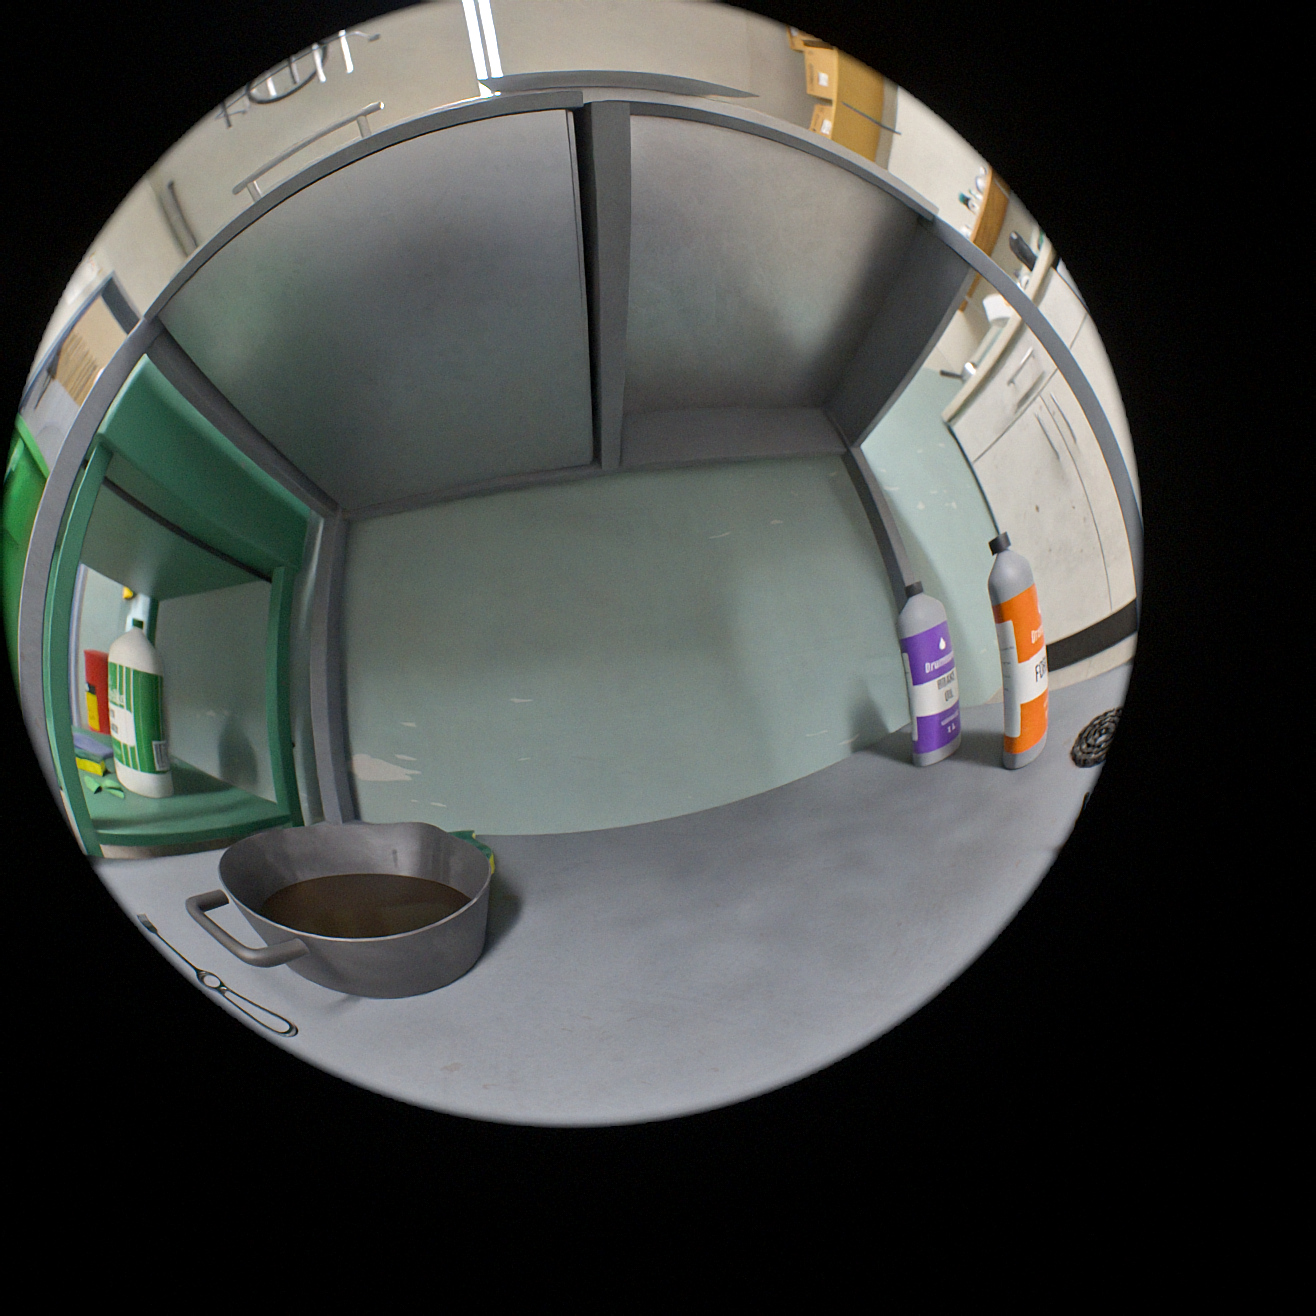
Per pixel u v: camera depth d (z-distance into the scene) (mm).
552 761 476
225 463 363
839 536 566
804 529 577
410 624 566
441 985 93
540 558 593
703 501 610
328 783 411
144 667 241
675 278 370
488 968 123
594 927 179
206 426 313
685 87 99
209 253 110
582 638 541
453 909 187
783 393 586
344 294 238
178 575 457
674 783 450
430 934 107
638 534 596
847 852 172
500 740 492
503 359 366
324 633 504
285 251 165
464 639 552
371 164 124
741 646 516
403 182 152
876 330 388
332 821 385
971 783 132
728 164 200
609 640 537
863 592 523
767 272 345
